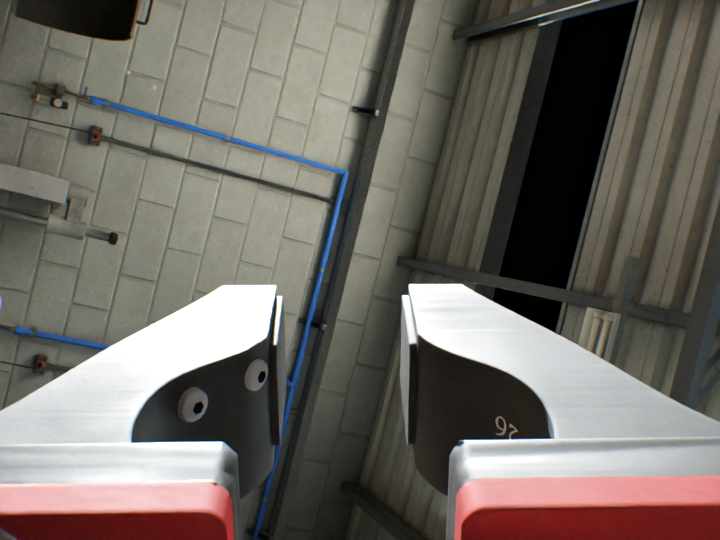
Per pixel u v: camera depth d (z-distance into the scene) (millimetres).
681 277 3615
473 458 84
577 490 80
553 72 4975
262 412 135
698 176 3633
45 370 5044
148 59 5064
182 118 5159
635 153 4056
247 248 5361
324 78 5415
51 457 84
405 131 5623
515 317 139
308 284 5509
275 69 5310
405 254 5704
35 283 4981
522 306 4758
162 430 119
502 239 5015
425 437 136
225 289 149
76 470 82
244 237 5351
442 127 5703
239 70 5240
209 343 130
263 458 137
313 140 5430
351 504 5754
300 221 5453
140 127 5086
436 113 5680
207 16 5149
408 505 5128
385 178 5609
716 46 3701
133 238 5133
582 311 4108
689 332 2942
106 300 5118
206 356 126
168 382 119
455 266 5235
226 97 5230
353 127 5506
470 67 5636
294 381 5477
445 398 130
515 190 5012
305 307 5517
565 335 4181
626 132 4102
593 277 4090
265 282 5418
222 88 5217
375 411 5742
